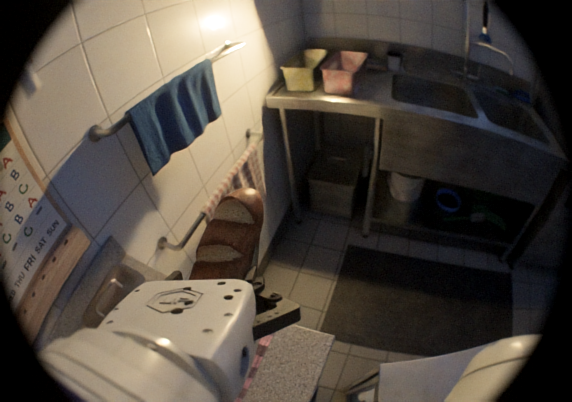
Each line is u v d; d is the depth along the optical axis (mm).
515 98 1014
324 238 1648
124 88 499
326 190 1604
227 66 852
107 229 537
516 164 808
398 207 1477
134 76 515
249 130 1085
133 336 97
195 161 820
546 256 943
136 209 623
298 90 1151
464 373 89
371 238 1594
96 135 443
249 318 156
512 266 1190
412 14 1083
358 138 1887
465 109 1089
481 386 64
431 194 1508
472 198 1427
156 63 565
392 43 1267
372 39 1316
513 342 68
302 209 1840
